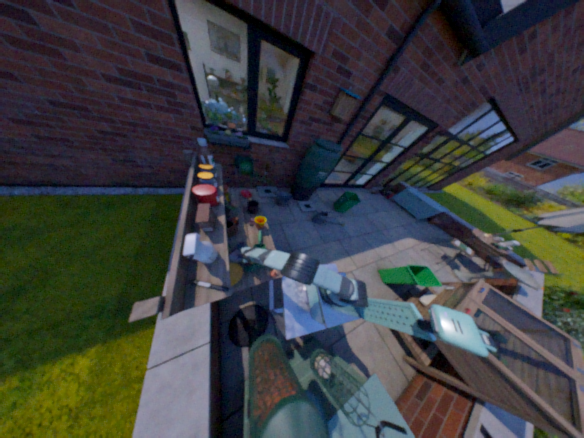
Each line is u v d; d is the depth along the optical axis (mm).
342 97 1430
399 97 1690
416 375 1191
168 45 905
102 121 1152
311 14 947
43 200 1421
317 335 1199
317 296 623
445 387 1041
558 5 1236
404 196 3672
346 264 1844
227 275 462
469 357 869
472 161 4863
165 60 956
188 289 406
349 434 490
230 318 1117
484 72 1702
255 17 919
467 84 1790
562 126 3770
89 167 1448
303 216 2312
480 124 5161
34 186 1470
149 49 899
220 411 802
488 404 875
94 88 982
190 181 628
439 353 1331
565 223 1986
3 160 1205
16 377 748
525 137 3910
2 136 1072
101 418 737
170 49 921
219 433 733
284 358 202
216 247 521
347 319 572
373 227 2677
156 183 1861
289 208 2367
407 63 1381
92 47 838
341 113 1599
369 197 3663
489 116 4828
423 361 1117
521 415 716
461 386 916
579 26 1513
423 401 996
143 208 1670
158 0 765
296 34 1010
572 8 1341
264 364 189
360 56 1229
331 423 504
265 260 417
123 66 931
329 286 388
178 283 365
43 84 909
